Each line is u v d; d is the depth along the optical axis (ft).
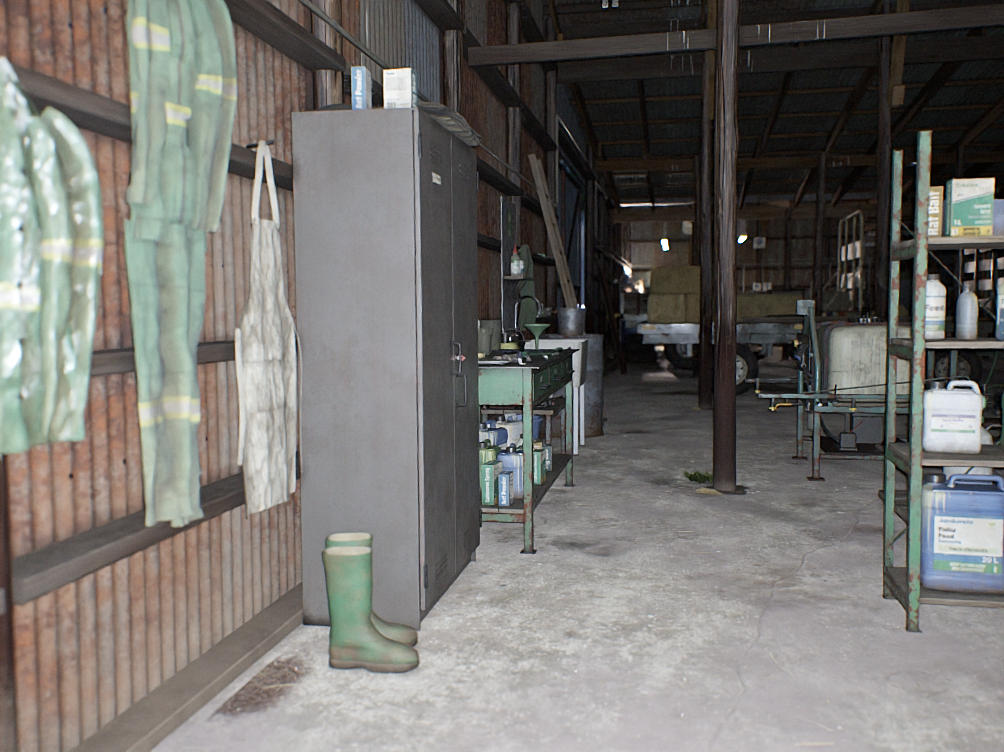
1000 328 10.935
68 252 6.374
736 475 21.145
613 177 58.663
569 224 46.227
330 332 11.059
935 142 50.201
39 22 7.562
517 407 21.464
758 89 41.298
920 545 11.498
